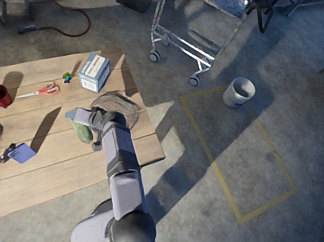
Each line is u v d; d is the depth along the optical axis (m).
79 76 1.076
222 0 1.691
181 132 2.172
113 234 0.405
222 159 2.163
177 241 1.773
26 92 1.082
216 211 1.946
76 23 2.391
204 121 2.290
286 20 3.419
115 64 1.274
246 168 2.188
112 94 1.193
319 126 2.669
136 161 0.505
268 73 2.810
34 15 2.304
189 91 2.398
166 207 1.856
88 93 1.161
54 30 2.287
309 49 3.263
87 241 0.749
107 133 0.559
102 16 2.519
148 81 2.319
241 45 2.897
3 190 0.893
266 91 2.674
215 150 2.184
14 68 1.116
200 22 2.881
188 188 1.966
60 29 2.310
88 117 0.680
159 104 2.240
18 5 2.306
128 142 0.543
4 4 2.267
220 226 1.902
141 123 1.166
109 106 1.133
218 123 2.322
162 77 2.384
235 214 1.976
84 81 1.102
